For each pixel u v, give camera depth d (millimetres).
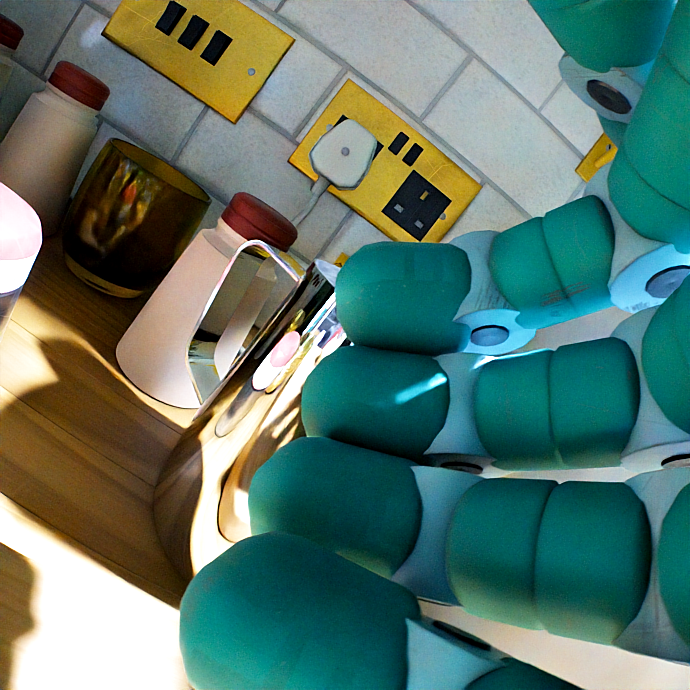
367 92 327
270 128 338
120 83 318
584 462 56
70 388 174
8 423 137
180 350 204
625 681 95
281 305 136
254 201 197
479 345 77
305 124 339
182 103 327
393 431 67
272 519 53
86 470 147
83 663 77
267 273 212
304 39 316
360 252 76
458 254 73
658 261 52
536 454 58
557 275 62
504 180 357
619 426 50
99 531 130
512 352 236
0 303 139
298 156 340
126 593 118
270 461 58
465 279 71
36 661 71
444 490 54
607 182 56
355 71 326
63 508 127
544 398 57
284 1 305
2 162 224
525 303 66
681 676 86
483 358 70
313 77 326
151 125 331
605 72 53
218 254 195
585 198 61
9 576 81
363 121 333
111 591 116
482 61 325
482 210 365
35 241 142
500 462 63
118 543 131
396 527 52
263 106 331
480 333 73
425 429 66
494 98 334
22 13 290
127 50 305
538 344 219
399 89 331
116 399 190
